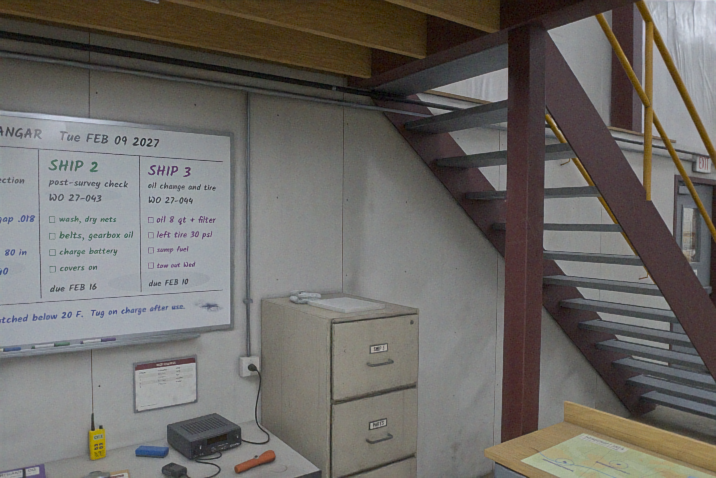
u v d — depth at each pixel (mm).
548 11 1798
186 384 2387
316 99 2682
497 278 3545
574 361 4082
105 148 2151
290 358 2333
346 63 2556
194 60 2362
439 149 3166
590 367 4211
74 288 2105
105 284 2170
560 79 2270
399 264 3067
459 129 2995
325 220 2777
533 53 1904
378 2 2152
